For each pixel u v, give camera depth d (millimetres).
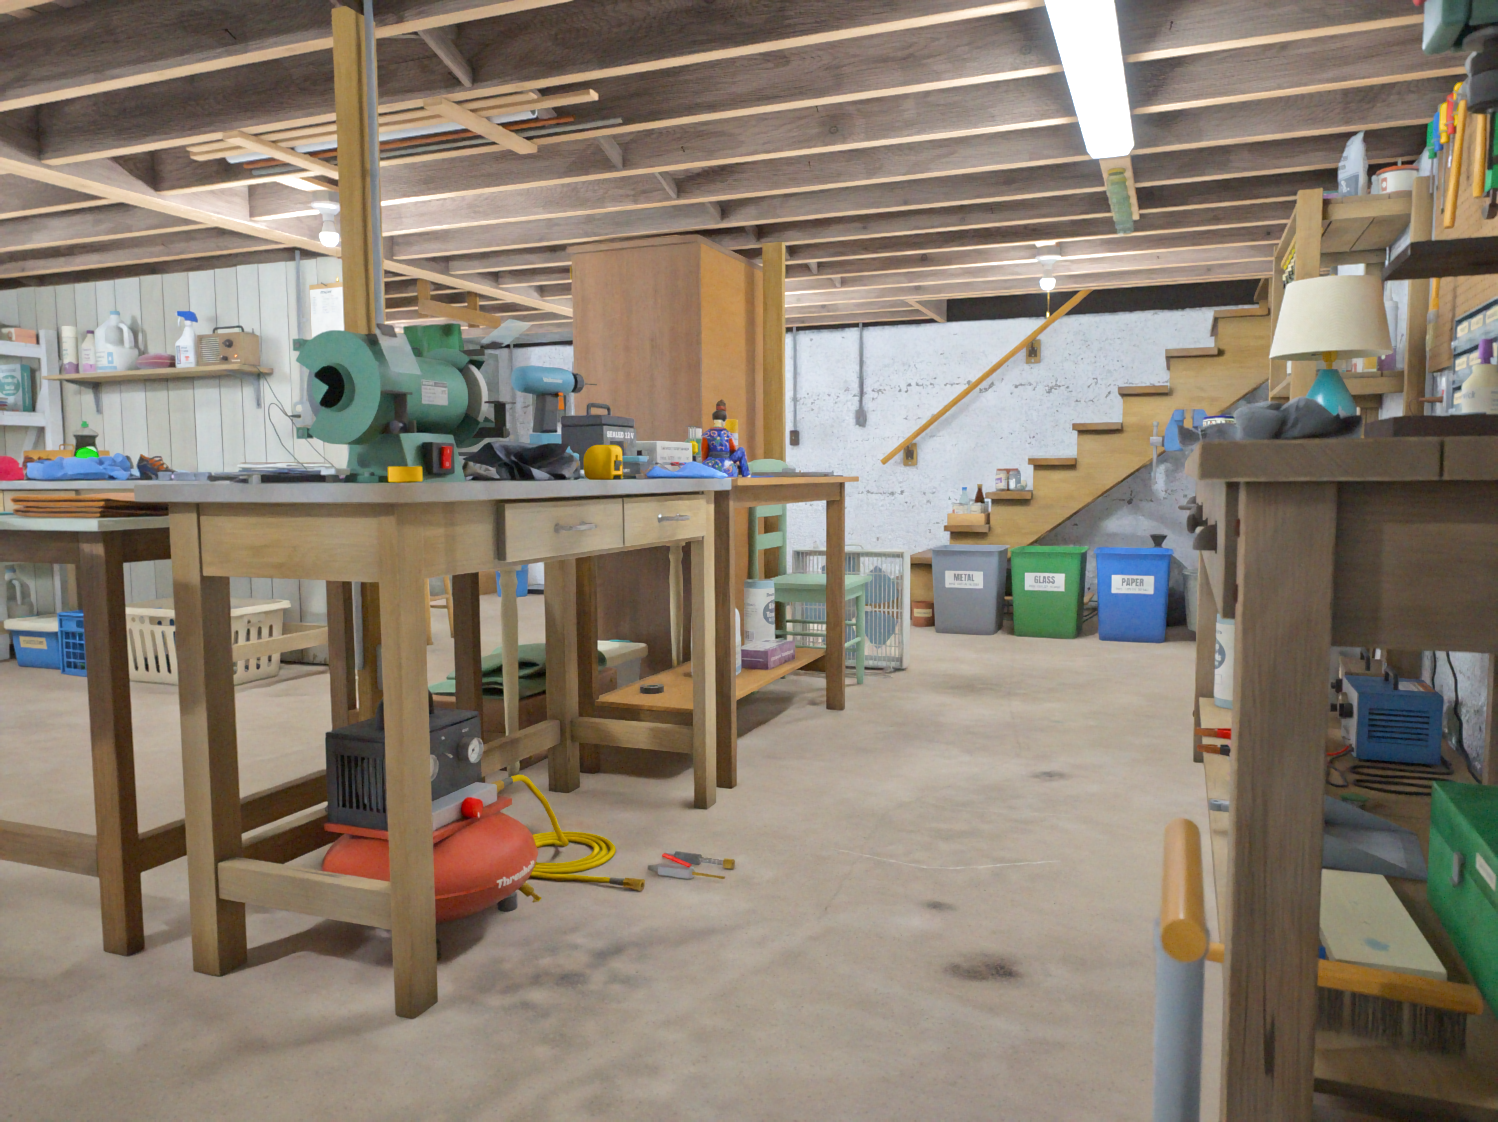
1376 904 1626
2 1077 1579
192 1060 1621
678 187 3889
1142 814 2753
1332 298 2843
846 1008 1765
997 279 5864
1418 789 2273
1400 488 1071
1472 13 1112
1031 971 1891
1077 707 4011
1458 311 2714
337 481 1846
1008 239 4655
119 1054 1639
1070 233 4560
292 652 5065
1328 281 2852
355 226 2298
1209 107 3237
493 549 1916
